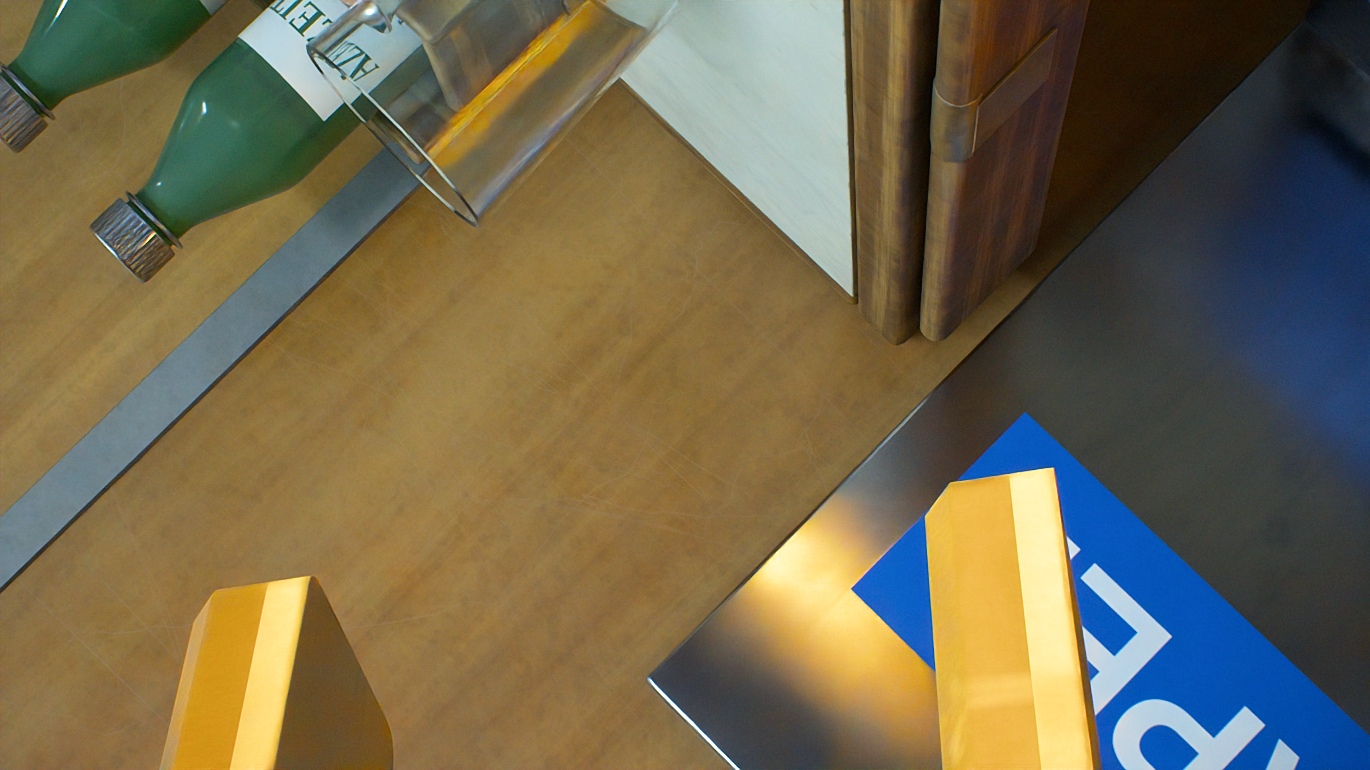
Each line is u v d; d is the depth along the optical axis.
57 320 1.015
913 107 0.714
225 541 0.992
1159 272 0.974
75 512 0.996
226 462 0.998
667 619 0.974
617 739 0.966
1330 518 0.951
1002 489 0.177
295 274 1.010
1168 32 1.007
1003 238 0.887
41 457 1.004
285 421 1.000
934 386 0.985
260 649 0.180
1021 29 0.674
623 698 0.969
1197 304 0.970
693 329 0.996
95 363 1.010
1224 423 0.961
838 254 0.927
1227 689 0.940
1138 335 0.970
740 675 0.954
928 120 0.739
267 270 1.011
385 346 1.004
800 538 0.963
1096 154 0.999
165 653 0.985
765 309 0.996
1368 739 0.933
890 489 0.964
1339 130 0.981
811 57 0.742
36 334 1.014
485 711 0.971
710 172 0.999
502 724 0.970
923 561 0.957
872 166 0.787
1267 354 0.965
